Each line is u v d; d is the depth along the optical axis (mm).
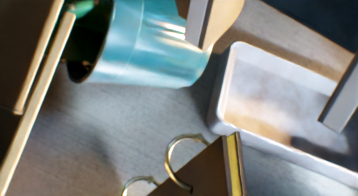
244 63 625
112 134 539
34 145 508
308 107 633
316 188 598
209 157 357
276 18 676
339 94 147
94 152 526
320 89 643
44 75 193
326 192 601
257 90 617
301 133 615
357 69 138
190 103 585
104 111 546
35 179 497
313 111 633
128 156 536
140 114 559
